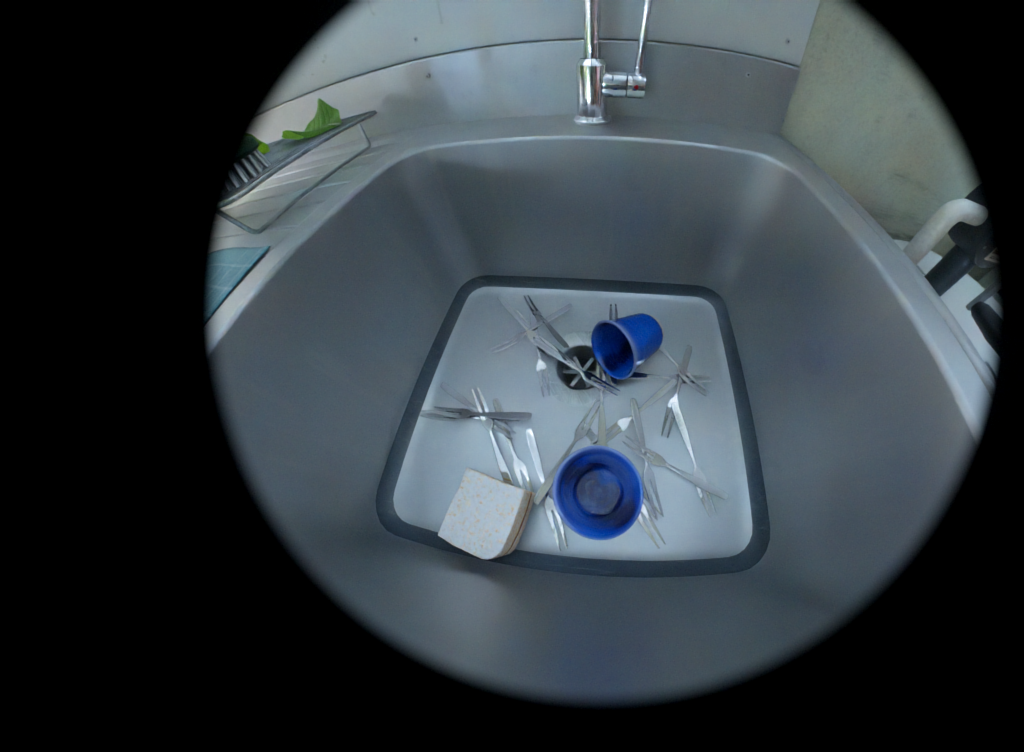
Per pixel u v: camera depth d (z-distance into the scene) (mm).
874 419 154
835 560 147
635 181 336
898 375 141
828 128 342
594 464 280
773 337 304
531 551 242
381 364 285
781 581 172
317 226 195
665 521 267
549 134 303
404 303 326
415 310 349
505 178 339
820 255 230
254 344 141
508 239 418
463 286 464
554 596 167
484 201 367
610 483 285
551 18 269
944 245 465
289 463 159
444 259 411
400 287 317
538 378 379
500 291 479
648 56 297
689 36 277
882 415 148
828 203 220
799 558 182
